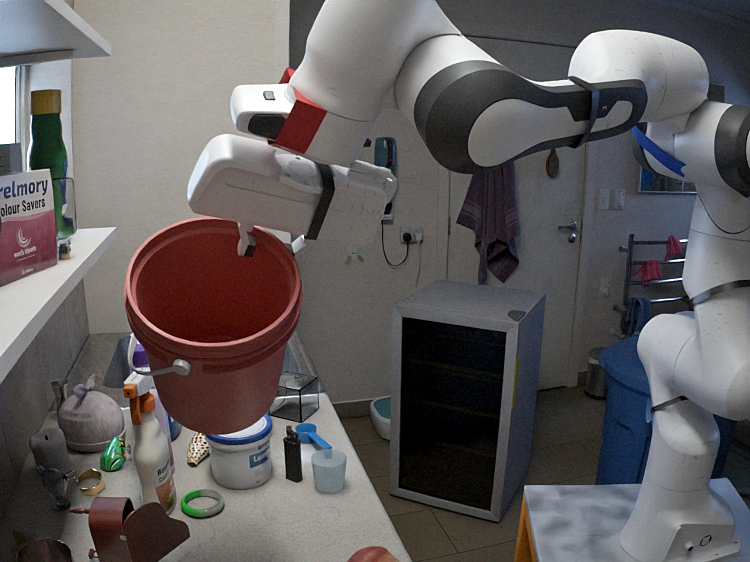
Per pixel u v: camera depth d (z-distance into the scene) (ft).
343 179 1.935
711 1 9.814
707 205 2.401
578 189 10.631
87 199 5.363
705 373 2.382
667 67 1.955
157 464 2.763
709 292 2.403
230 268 2.211
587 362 11.538
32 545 2.193
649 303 11.059
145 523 2.303
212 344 1.697
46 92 2.469
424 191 9.818
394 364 7.478
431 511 7.604
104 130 5.270
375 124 9.352
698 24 10.640
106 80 5.170
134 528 2.241
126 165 5.402
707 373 2.371
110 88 5.198
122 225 5.513
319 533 2.792
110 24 5.055
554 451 9.077
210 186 1.793
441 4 9.195
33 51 2.381
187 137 5.508
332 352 9.995
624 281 11.051
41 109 2.476
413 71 1.674
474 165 1.619
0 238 1.779
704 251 2.430
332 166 1.982
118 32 5.096
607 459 6.725
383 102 1.792
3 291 1.738
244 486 3.139
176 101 5.404
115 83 5.201
